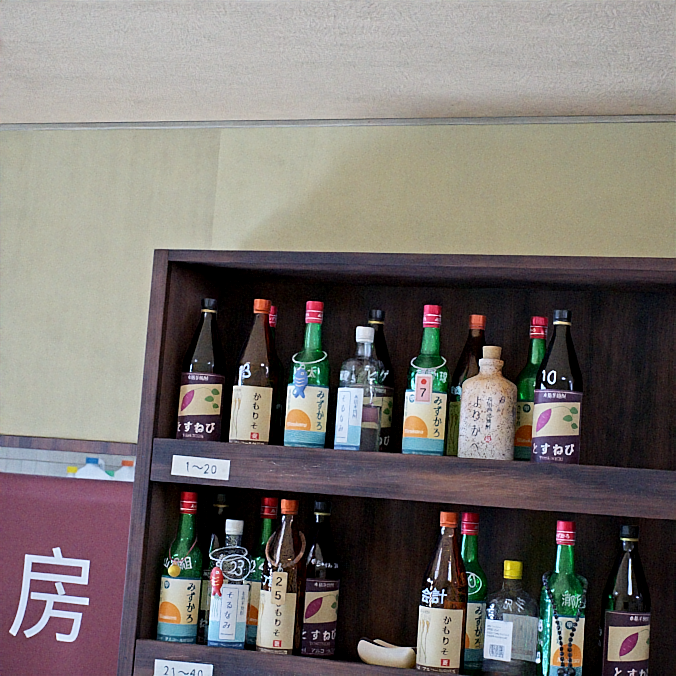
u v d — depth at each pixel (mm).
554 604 2302
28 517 2950
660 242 2567
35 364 2935
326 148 2794
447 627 2366
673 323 2531
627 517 2513
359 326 2715
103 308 2903
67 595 2899
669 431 2510
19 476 2956
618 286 2507
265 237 2810
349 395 2473
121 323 2885
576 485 2302
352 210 2760
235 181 2846
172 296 2614
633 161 2601
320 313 2547
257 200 2826
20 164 3008
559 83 2441
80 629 2876
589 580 2520
